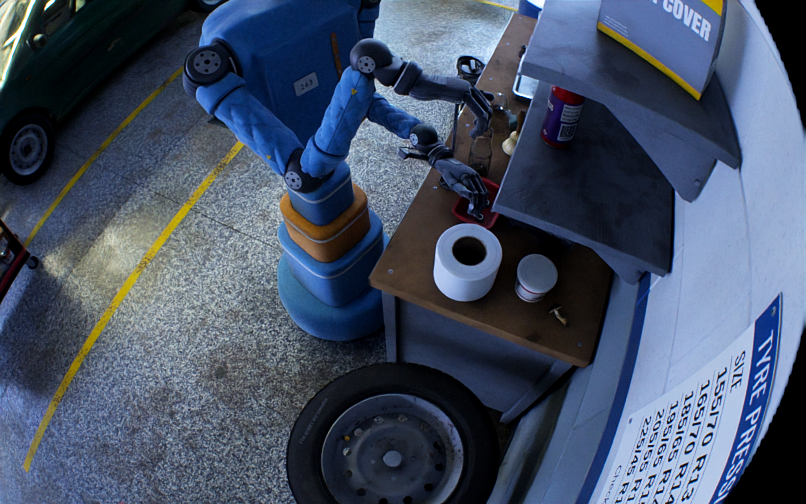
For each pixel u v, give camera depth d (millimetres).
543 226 705
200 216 2432
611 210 696
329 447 1031
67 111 2906
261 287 2143
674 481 288
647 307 689
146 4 3147
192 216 2437
